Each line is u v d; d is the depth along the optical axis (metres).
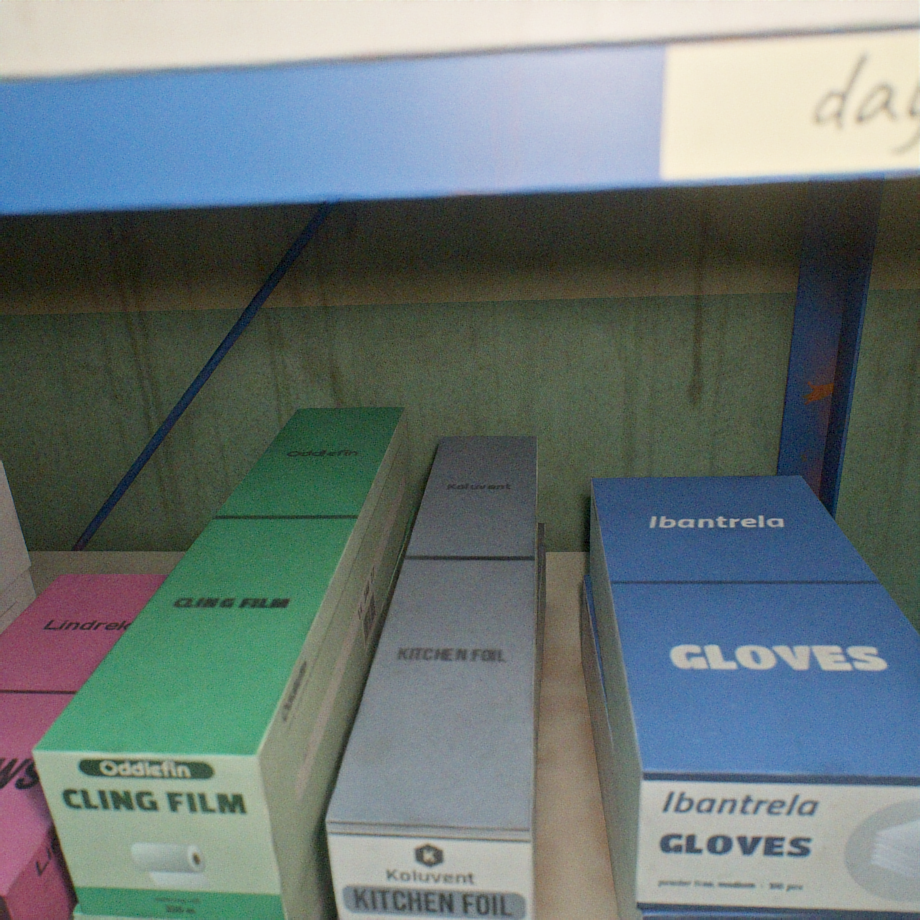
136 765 0.264
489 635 0.346
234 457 0.690
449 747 0.286
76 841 0.280
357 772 0.277
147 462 0.699
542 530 0.567
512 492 0.473
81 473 0.709
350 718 0.396
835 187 0.547
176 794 0.267
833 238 0.560
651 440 0.652
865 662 0.317
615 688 0.356
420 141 0.151
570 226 0.594
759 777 0.269
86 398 0.681
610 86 0.145
